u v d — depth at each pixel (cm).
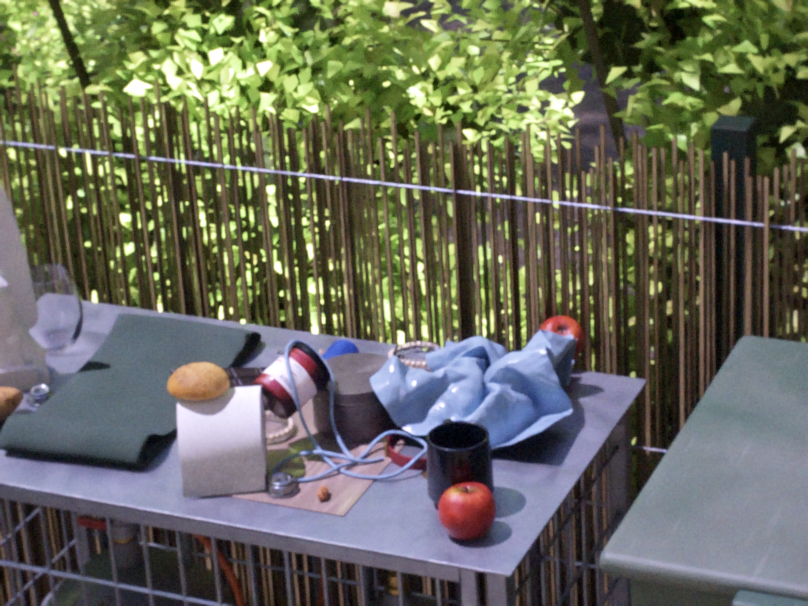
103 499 273.4
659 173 326.3
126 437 279.9
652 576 230.4
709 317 293.0
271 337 312.7
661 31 343.5
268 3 349.5
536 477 272.2
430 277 309.1
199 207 352.6
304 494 271.4
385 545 259.7
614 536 235.5
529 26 351.6
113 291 333.3
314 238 313.7
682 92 321.1
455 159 299.0
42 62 423.3
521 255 527.8
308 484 273.6
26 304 301.6
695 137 314.2
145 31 357.9
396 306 346.2
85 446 280.6
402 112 347.4
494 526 262.1
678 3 312.1
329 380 280.3
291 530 264.0
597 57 329.4
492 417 278.2
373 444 279.9
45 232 333.4
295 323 321.4
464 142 407.5
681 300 294.0
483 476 263.4
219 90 357.4
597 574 294.0
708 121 304.9
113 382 299.2
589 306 300.1
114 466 281.0
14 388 301.4
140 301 331.1
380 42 353.6
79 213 328.7
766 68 305.3
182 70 360.3
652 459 336.1
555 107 419.7
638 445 306.9
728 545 232.2
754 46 322.7
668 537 234.4
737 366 269.5
